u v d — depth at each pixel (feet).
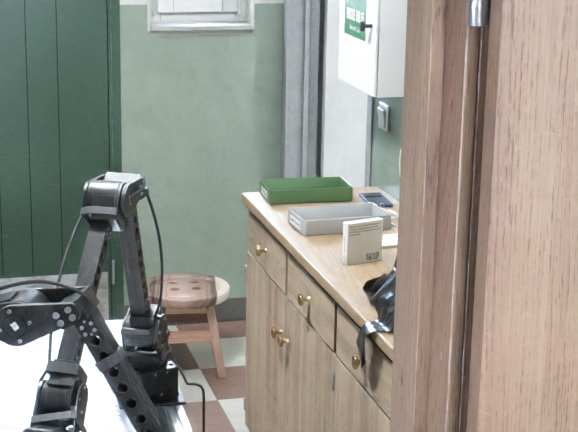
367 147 14.127
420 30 3.633
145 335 8.951
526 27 3.141
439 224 3.571
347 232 11.077
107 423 9.070
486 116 3.299
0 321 6.305
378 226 11.232
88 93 16.705
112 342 6.349
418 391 3.710
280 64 17.316
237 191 17.595
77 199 17.010
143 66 16.830
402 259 3.865
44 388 7.465
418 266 3.629
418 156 3.586
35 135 16.656
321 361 11.195
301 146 17.430
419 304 3.643
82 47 16.540
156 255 17.511
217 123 17.284
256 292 13.313
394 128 13.345
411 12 3.693
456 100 3.414
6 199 16.759
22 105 16.518
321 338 11.183
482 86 3.379
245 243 17.811
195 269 17.709
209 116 17.231
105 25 16.549
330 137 17.344
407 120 3.766
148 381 9.077
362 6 12.545
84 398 7.529
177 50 16.898
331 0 16.882
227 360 16.640
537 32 3.146
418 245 3.621
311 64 17.184
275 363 12.715
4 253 16.927
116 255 17.340
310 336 11.483
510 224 3.264
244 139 17.440
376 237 11.247
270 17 17.121
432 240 3.604
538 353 3.357
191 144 17.260
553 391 3.386
